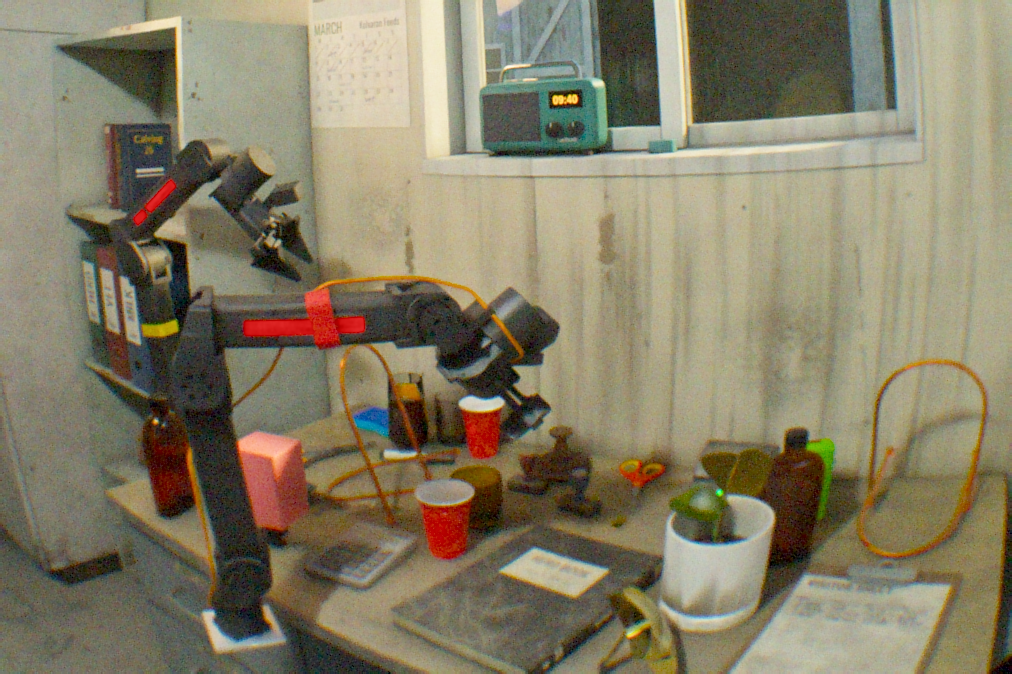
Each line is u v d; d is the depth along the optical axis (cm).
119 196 176.7
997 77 88.5
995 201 86.6
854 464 92.7
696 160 115.9
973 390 83.3
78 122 181.1
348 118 160.6
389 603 76.3
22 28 178.7
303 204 162.5
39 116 179.7
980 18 90.9
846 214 100.9
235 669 84.3
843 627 54.9
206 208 142.6
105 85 189.0
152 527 92.5
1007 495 74.6
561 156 136.2
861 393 94.6
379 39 157.0
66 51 180.9
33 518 150.1
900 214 95.7
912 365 76.8
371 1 159.0
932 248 91.8
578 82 134.5
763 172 109.6
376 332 75.0
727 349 109.4
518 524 97.3
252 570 66.8
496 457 123.1
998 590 49.3
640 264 120.3
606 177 125.6
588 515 97.3
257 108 156.1
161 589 96.0
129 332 154.3
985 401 69.3
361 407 150.6
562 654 61.7
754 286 108.2
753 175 110.6
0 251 164.2
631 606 58.8
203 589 88.5
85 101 183.5
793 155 106.5
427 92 150.1
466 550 90.2
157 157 181.0
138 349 152.1
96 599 147.3
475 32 158.1
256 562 67.3
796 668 50.2
